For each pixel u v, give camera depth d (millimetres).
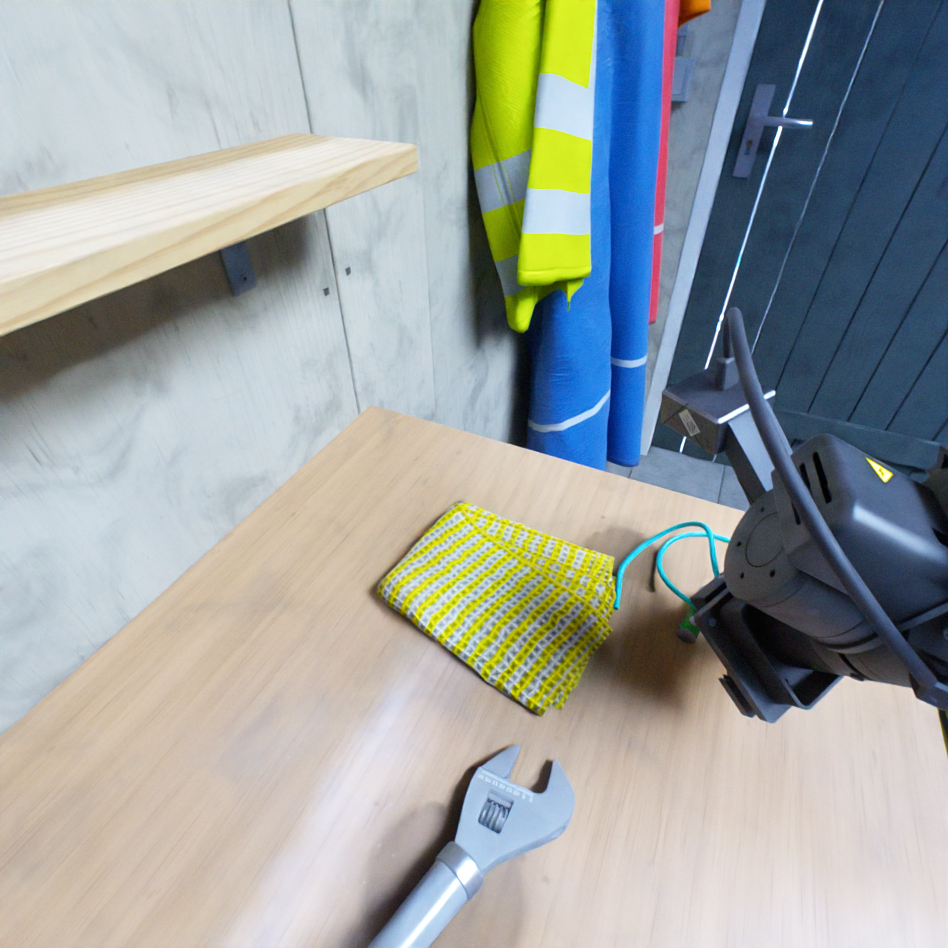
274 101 392
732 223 1452
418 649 386
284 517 484
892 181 1265
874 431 1600
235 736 337
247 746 332
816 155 1294
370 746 334
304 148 367
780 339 1575
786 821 305
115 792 311
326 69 428
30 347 293
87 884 279
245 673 369
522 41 568
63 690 358
